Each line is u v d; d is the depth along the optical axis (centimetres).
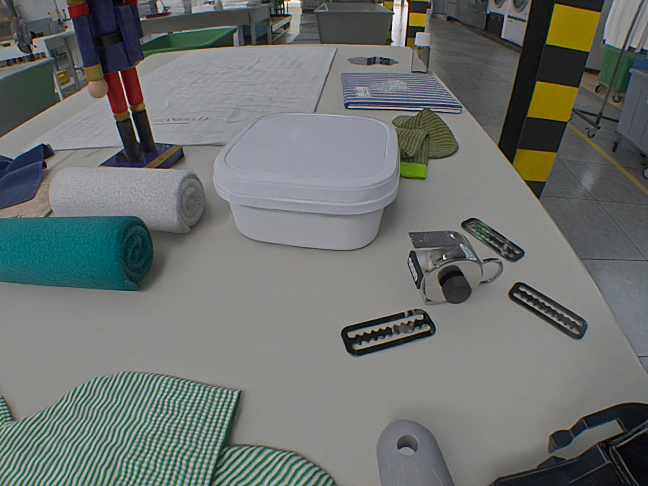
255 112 53.2
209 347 21.2
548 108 125.8
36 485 13.0
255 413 17.9
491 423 17.0
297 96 59.5
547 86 120.2
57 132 52.4
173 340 21.5
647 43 225.0
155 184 27.7
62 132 52.1
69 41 324.5
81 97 71.6
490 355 20.4
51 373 19.1
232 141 28.7
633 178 227.9
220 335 21.9
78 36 26.0
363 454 16.2
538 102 124.9
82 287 23.9
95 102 65.5
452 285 21.1
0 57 336.3
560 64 113.9
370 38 261.8
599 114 270.7
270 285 25.3
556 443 13.8
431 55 556.6
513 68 515.6
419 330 22.1
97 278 22.5
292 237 27.3
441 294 22.9
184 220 29.1
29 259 22.2
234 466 15.2
